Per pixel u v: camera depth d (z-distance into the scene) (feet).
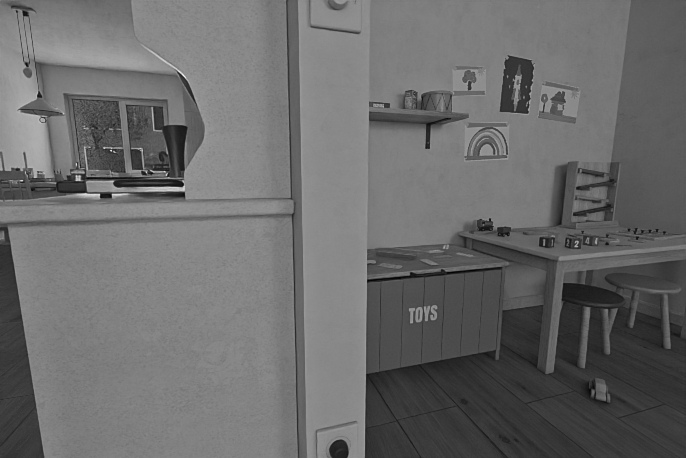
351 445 2.139
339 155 1.869
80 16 11.786
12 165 14.408
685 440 3.420
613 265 4.689
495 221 6.425
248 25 1.958
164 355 2.063
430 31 5.461
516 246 4.828
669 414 3.795
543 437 3.460
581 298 4.714
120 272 1.923
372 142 5.449
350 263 1.987
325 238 1.917
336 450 2.041
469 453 3.260
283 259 2.196
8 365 4.784
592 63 6.553
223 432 2.251
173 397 2.118
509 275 6.730
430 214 5.975
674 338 5.584
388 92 5.403
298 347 2.226
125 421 2.053
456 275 4.481
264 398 2.302
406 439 3.434
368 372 4.298
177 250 1.996
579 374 4.565
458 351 4.686
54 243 1.807
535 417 3.748
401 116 4.990
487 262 4.622
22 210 1.638
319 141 1.824
